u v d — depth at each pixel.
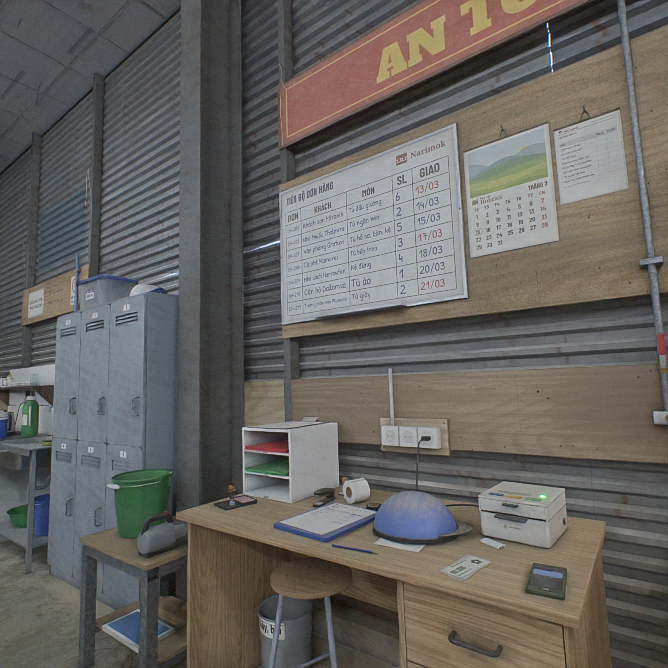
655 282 1.360
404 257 1.943
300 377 2.426
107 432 2.561
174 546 1.839
